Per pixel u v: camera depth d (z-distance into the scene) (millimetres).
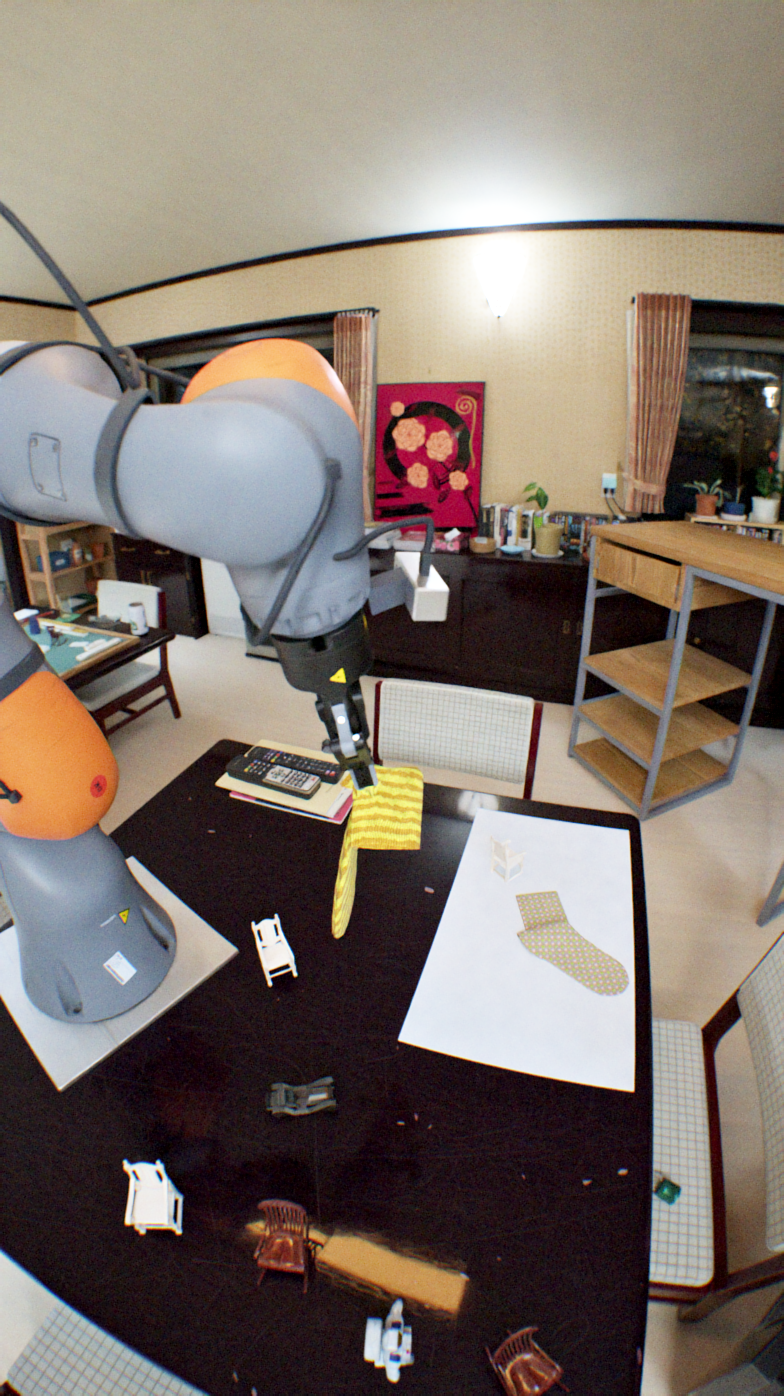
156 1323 247
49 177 1554
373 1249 337
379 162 1755
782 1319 277
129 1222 309
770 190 1654
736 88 1091
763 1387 219
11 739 447
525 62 1126
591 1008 602
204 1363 222
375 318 2676
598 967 663
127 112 1255
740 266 2088
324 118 1429
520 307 2496
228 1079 507
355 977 665
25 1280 454
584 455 2606
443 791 1089
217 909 771
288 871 864
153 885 795
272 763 1116
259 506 283
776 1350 239
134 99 1196
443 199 2104
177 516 283
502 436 2718
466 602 2627
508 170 1800
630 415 2357
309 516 298
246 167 1730
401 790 475
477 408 2694
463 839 948
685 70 1062
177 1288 281
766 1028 592
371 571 2785
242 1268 309
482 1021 596
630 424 2367
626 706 2049
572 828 964
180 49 1011
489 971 673
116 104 1203
